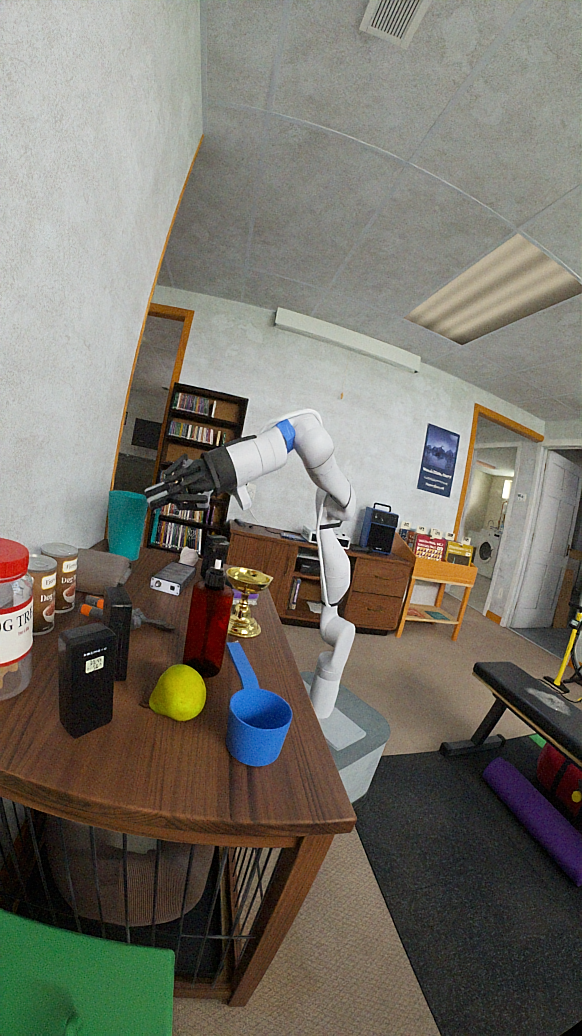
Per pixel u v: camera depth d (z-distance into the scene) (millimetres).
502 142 755
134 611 631
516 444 3706
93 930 423
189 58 638
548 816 788
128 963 194
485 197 1032
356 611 2604
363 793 995
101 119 437
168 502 571
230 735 367
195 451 2746
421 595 3210
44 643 468
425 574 2680
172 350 4414
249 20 563
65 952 180
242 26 585
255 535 2415
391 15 474
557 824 742
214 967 417
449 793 1072
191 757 348
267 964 338
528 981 331
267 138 1054
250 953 343
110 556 823
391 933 546
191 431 2608
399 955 483
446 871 725
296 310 2646
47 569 485
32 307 477
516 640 3036
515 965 385
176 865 525
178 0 418
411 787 1109
